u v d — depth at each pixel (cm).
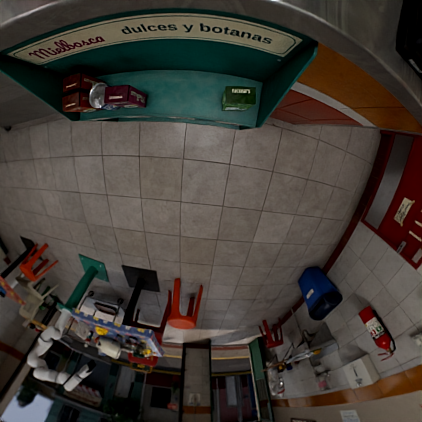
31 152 81.9
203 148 99.3
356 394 58.6
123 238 131.6
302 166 107.0
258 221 128.6
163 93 35.3
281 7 7.5
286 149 100.9
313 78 24.3
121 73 30.5
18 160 81.9
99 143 90.7
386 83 11.4
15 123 60.3
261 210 123.8
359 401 52.4
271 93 29.4
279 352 207.0
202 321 216.0
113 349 82.5
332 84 23.2
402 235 70.3
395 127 25.2
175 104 37.2
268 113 31.5
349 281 122.6
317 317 127.9
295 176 111.0
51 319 212.7
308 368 131.1
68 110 25.2
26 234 126.2
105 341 84.4
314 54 13.2
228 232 132.4
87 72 24.9
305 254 152.3
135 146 95.1
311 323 160.8
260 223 129.7
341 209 127.3
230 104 29.7
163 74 32.5
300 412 100.9
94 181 104.0
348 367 74.9
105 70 26.6
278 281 171.7
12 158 79.0
